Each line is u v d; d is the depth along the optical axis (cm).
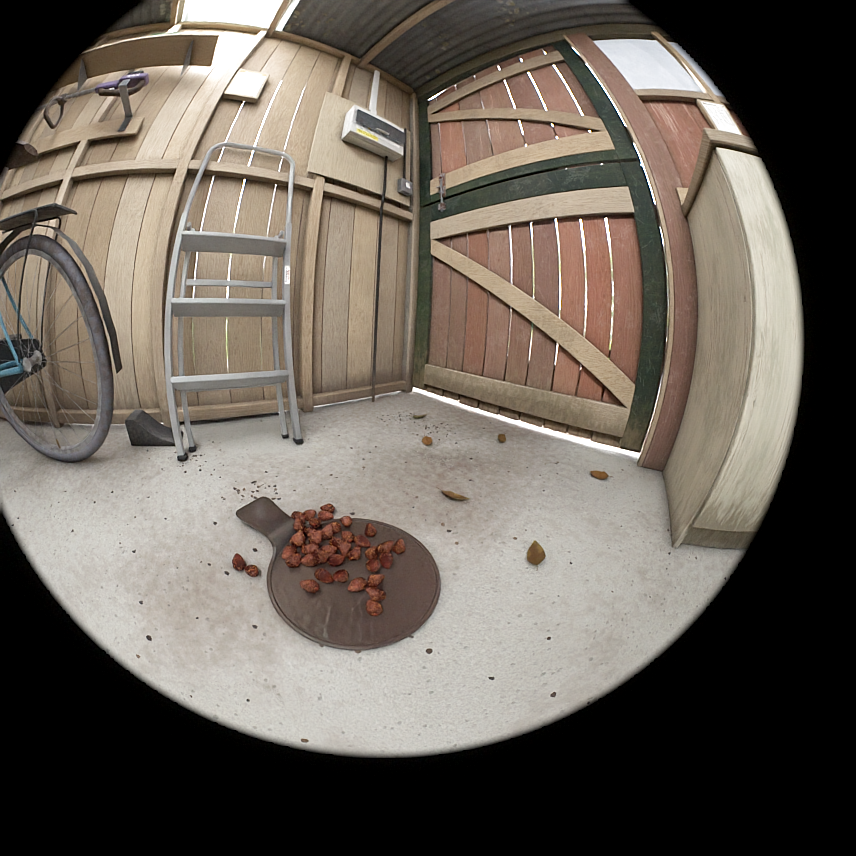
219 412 76.9
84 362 40.2
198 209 65.3
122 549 12.5
